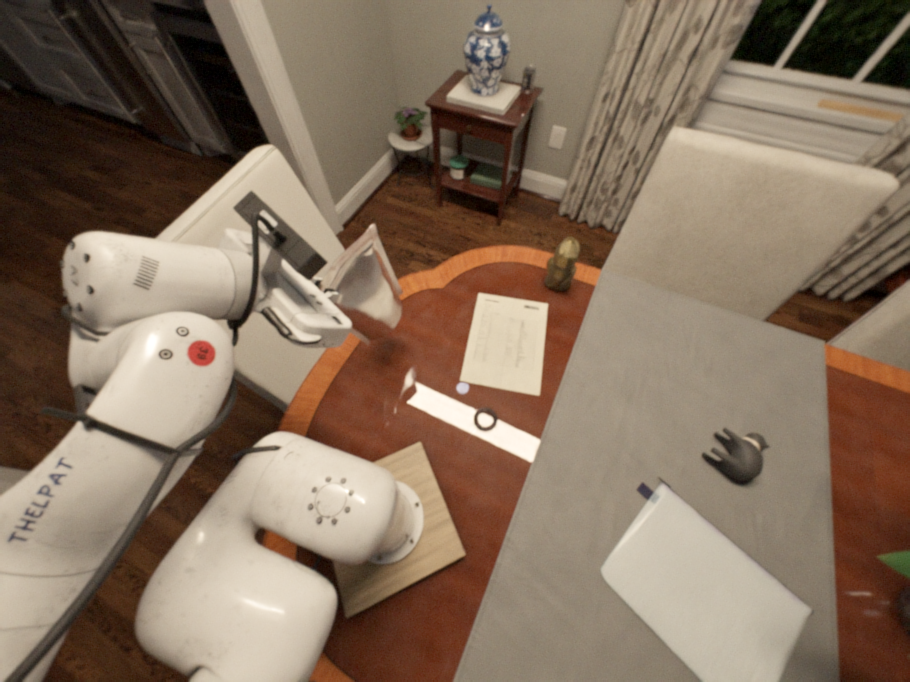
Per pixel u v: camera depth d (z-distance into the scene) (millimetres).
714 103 1486
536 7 1511
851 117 1334
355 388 752
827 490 638
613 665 522
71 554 225
